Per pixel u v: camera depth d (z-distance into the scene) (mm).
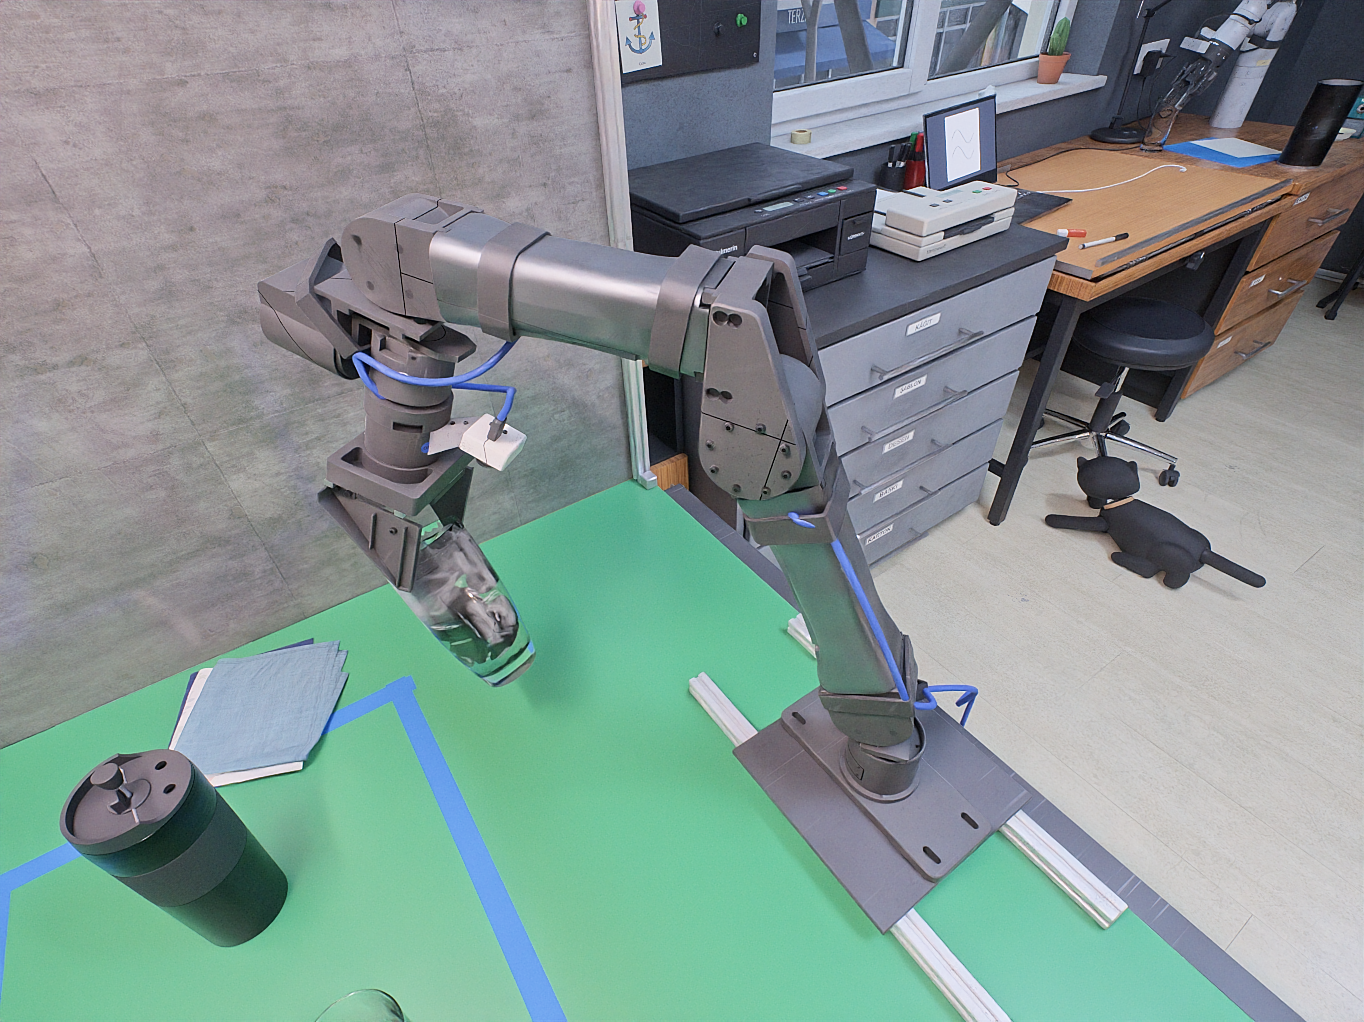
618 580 862
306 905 586
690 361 388
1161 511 1813
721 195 1238
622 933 560
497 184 698
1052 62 2211
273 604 799
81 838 452
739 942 553
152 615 728
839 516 436
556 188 735
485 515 905
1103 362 2532
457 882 595
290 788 667
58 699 720
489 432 501
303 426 714
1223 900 1260
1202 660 1652
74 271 554
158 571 708
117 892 602
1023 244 1506
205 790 494
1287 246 2153
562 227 761
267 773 670
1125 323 1900
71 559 659
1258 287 2201
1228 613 1758
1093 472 1866
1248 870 1298
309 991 540
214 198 578
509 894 586
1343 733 1502
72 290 559
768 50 1582
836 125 1949
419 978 543
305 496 754
